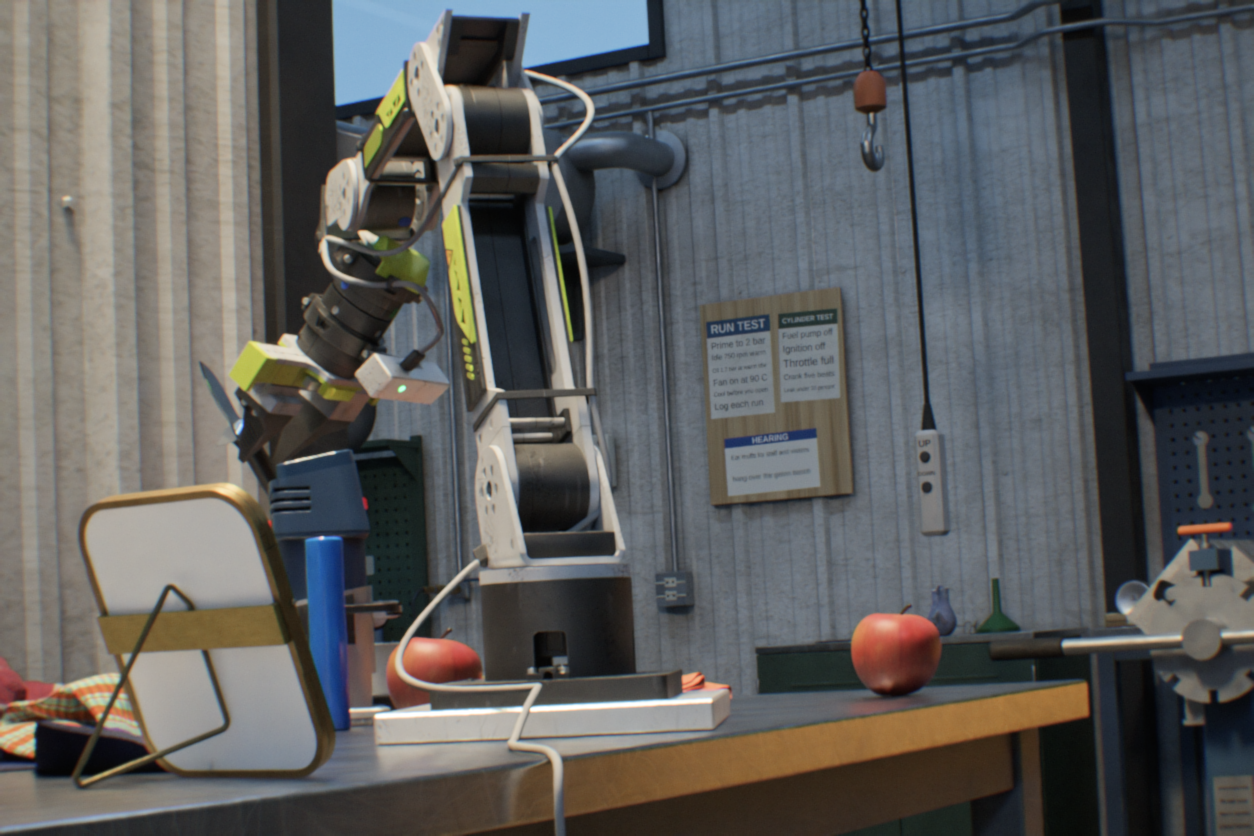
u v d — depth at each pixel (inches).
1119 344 242.52
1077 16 247.15
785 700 69.54
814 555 263.53
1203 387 240.29
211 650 40.99
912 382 259.02
